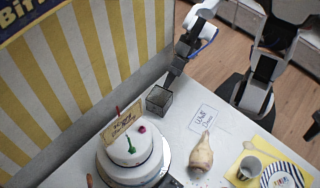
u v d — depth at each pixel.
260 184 0.848
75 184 0.883
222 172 0.899
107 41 0.780
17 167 0.771
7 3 0.429
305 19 0.820
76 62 0.729
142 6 0.806
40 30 0.568
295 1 0.756
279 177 0.871
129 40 0.861
